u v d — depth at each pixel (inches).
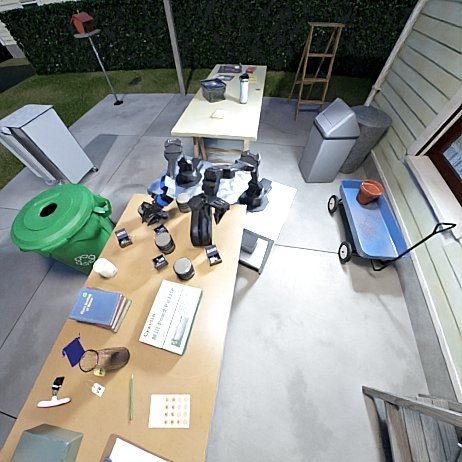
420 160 61.15
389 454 40.03
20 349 53.67
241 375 50.22
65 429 23.46
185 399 25.59
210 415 24.59
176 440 23.16
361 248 55.74
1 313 59.51
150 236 40.49
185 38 161.74
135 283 35.03
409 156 63.19
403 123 68.93
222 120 64.77
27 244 41.20
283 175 91.82
